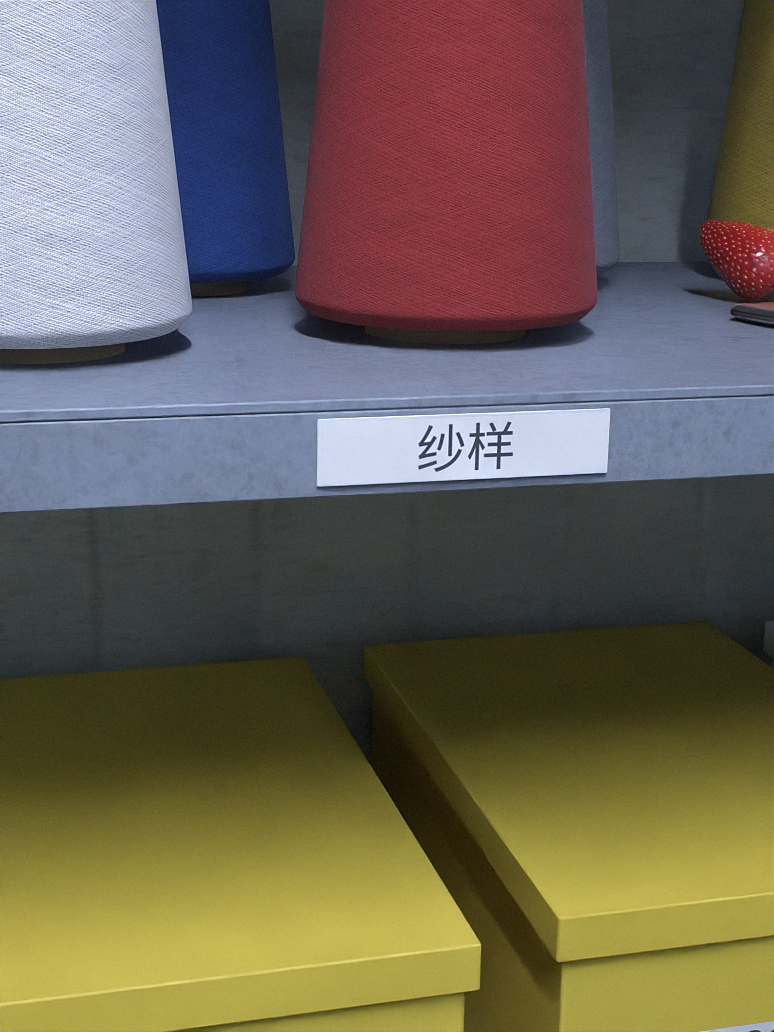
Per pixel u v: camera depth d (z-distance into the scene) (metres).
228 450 0.502
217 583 0.950
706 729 0.823
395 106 0.584
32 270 0.531
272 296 0.756
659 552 1.026
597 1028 0.655
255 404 0.501
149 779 0.751
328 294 0.611
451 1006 0.620
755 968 0.668
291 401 0.504
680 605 1.040
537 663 0.914
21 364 0.560
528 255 0.595
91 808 0.720
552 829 0.708
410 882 0.658
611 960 0.648
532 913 0.663
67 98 0.527
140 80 0.547
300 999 0.596
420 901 0.643
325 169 0.609
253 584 0.957
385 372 0.557
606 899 0.647
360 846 0.688
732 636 1.057
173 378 0.538
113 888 0.648
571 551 1.009
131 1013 0.579
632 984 0.654
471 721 0.828
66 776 0.753
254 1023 0.599
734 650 0.941
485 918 0.743
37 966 0.590
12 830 0.697
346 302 0.605
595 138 0.775
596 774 0.766
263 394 0.513
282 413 0.504
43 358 0.562
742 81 0.831
